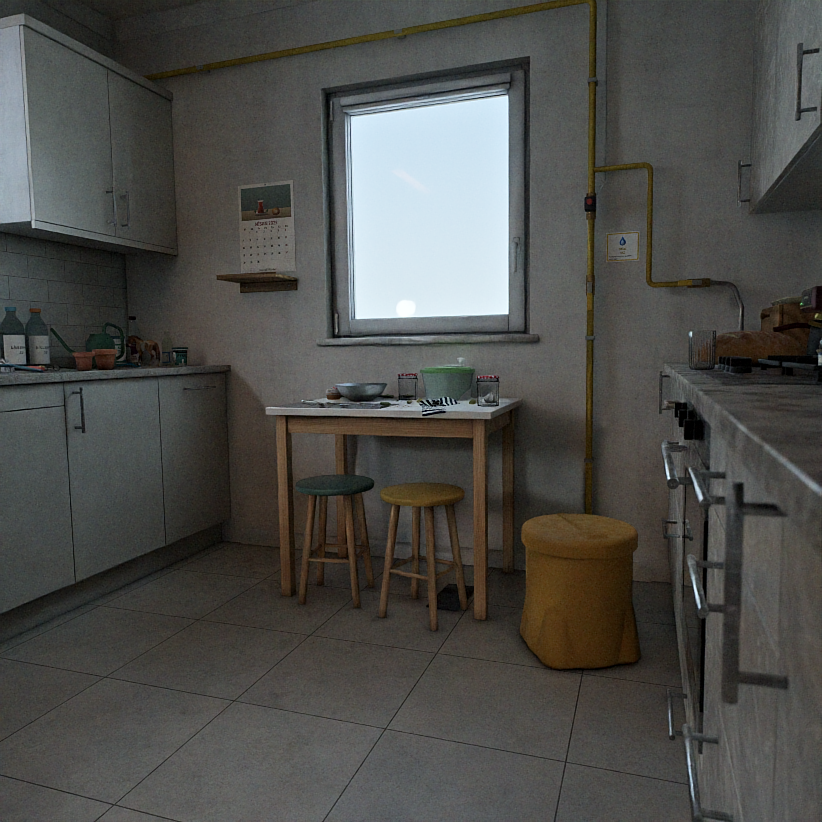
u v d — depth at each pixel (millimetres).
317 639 2257
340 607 2535
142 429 2805
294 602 2592
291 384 3243
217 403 3297
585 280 2753
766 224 2521
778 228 2509
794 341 1828
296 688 1931
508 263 2900
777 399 772
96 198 2878
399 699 1862
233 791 1482
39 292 3003
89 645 2236
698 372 1537
